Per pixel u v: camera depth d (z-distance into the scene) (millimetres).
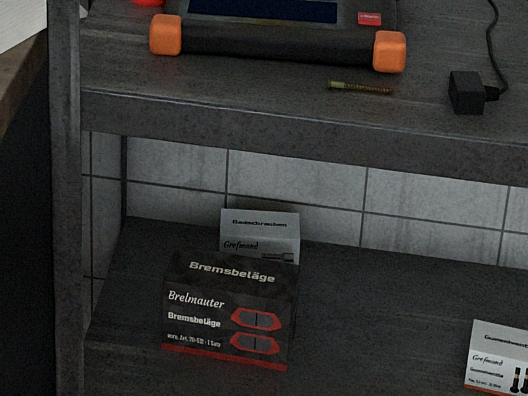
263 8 1453
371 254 1839
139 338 1656
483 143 1324
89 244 1907
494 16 1558
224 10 1445
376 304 1746
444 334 1704
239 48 1413
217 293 1591
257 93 1365
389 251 1848
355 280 1787
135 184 1854
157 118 1357
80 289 1459
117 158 1839
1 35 1479
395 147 1338
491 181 1341
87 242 1906
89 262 1921
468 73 1377
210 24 1418
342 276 1792
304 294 1754
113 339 1651
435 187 1796
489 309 1754
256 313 1593
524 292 1790
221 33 1410
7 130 1468
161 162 1833
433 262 1834
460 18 1547
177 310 1612
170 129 1361
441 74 1428
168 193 1853
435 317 1732
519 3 1593
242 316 1598
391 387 1612
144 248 1815
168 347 1639
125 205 1863
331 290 1765
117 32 1458
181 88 1363
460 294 1777
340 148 1346
